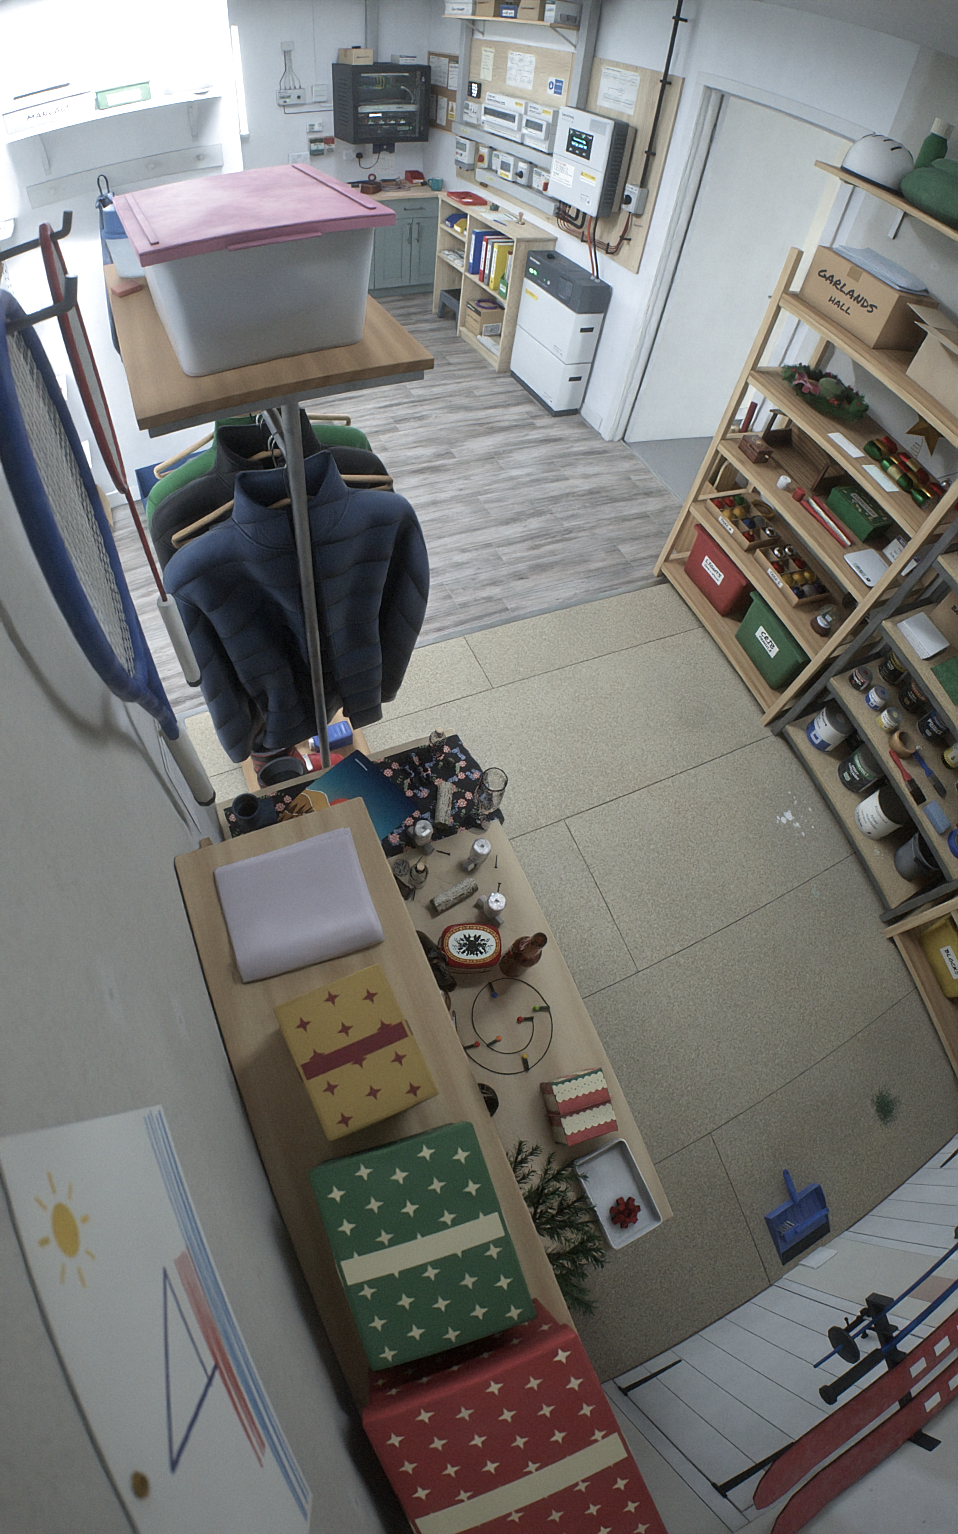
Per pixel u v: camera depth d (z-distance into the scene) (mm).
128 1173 249
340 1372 452
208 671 1215
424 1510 303
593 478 3137
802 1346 1089
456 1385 358
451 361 3725
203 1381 208
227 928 647
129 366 768
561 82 2145
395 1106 502
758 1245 1535
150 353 784
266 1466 211
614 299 2731
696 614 2618
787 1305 1309
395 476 3121
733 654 2467
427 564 1175
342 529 1034
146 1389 165
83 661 534
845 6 746
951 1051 1698
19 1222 153
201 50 1393
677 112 1739
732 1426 933
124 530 2979
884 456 1580
